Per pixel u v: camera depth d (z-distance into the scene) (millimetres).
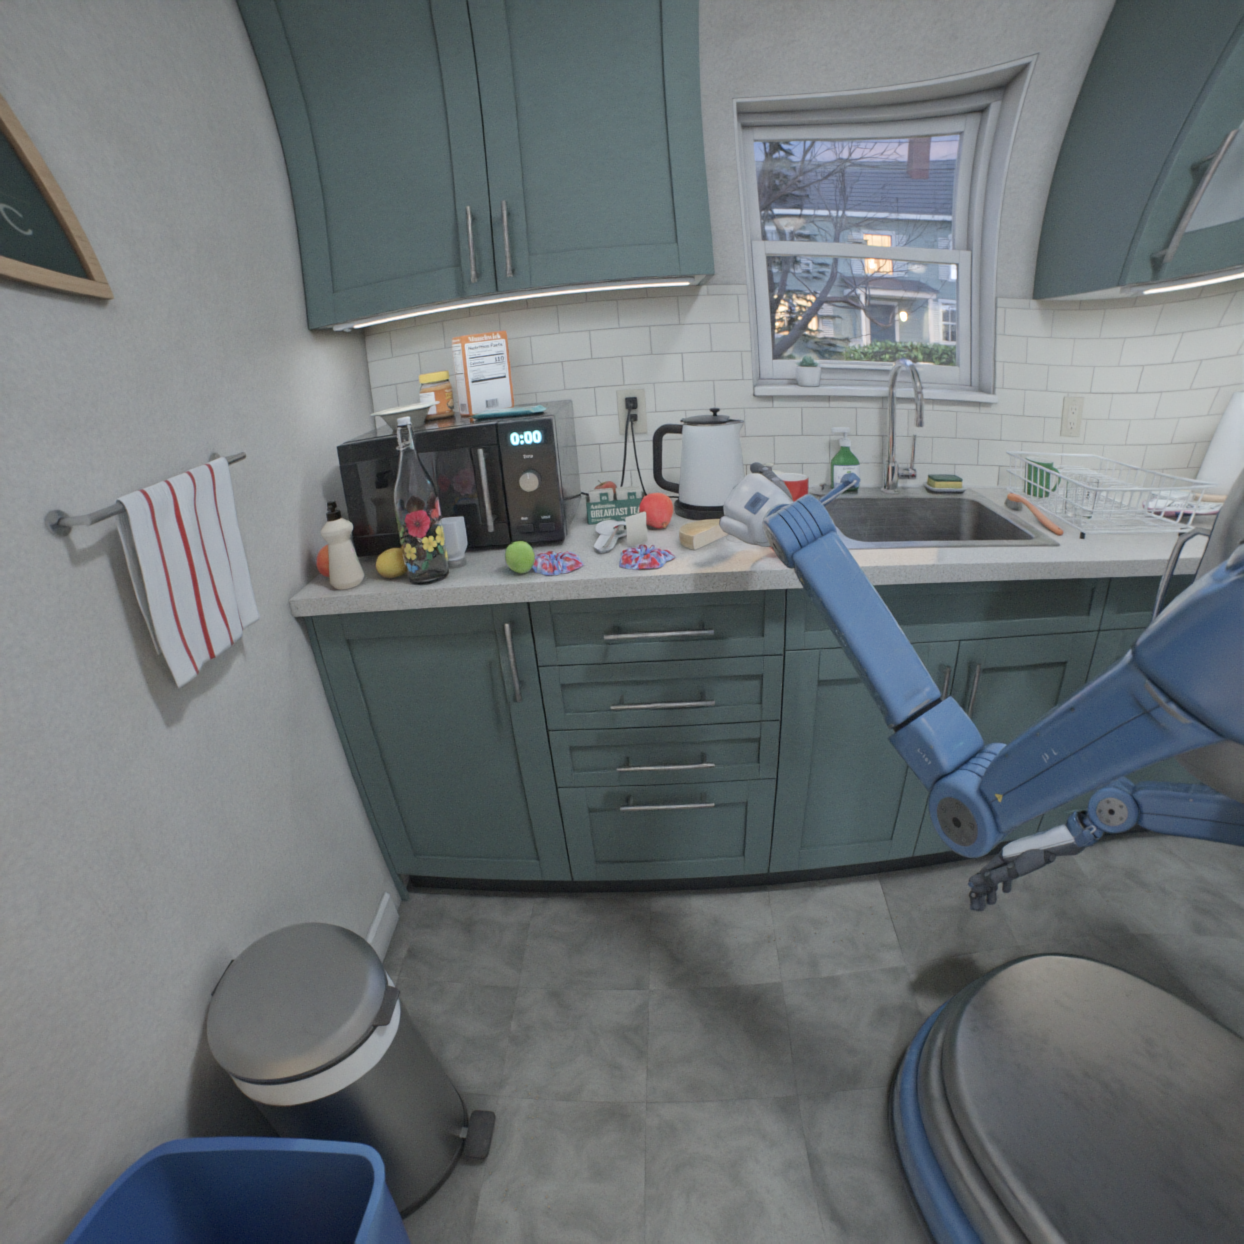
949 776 694
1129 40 1145
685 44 988
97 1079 659
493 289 1222
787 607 1227
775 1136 990
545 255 1188
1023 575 1125
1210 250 1088
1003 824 620
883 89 1241
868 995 1255
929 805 728
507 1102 1096
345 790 1423
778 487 1003
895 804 1433
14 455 599
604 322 1537
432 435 1271
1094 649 1227
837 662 1272
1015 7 1186
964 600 1206
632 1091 1112
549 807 1464
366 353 1585
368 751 1430
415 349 1580
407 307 1246
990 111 1306
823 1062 1119
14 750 584
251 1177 693
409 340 1569
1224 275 1130
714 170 1350
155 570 736
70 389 662
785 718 1332
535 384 1614
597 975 1409
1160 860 1436
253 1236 757
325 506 1398
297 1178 690
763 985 1333
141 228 768
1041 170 1289
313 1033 724
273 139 1064
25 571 605
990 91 1291
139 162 776
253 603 996
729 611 1246
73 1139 644
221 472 896
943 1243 801
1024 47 1207
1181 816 773
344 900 1337
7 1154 597
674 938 1497
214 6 957
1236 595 336
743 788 1415
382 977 842
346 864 1377
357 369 1537
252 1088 699
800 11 1192
